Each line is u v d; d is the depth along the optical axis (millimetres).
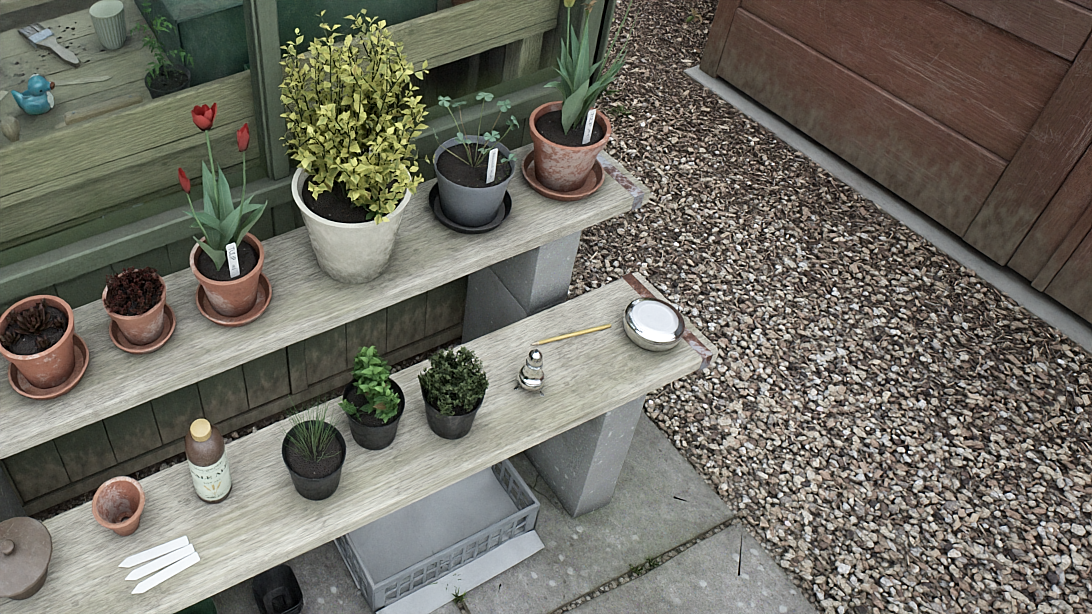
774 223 2502
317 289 1563
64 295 1647
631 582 1779
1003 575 1733
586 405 1574
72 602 1383
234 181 1676
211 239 1435
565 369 1635
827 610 1706
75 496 2023
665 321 1639
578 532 1867
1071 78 1990
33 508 1986
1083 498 1841
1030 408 1995
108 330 1531
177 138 1627
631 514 1887
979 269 2302
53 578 1415
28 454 1880
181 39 1666
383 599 1748
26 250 1579
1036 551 1759
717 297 2308
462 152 1643
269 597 1777
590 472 1756
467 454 1520
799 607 1716
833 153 2685
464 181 1582
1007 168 2183
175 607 1382
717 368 2143
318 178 1401
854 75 2511
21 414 1413
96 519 1407
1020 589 1708
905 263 2345
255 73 1530
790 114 2758
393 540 1868
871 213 2488
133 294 1453
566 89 1588
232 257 1427
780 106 2785
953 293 2259
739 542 1820
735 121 2862
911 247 2379
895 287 2285
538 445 1930
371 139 1405
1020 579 1720
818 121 2668
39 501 1980
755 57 2818
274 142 1605
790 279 2331
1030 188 2146
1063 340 2136
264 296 1554
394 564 1838
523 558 1817
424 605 1775
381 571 1829
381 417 1461
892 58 2397
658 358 1637
